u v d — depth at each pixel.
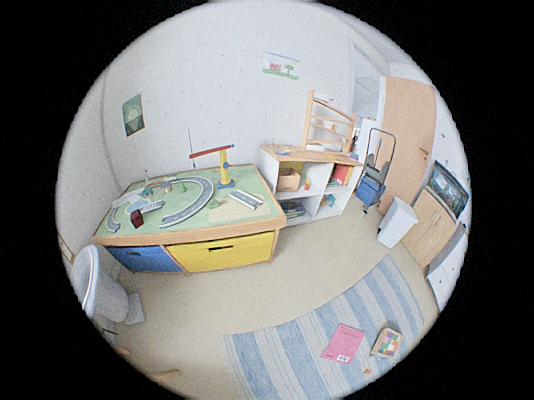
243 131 0.792
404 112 0.525
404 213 0.608
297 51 0.425
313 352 0.295
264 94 0.651
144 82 0.280
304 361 0.255
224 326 0.431
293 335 0.401
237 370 0.213
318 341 0.349
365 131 1.382
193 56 0.317
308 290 0.623
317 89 0.671
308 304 0.550
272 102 0.701
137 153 0.584
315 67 0.531
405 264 0.606
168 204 0.504
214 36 0.235
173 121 0.582
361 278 0.635
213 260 0.587
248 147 0.878
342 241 0.931
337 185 1.014
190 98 0.529
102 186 0.405
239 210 0.505
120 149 0.480
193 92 0.510
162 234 0.352
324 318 0.461
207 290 0.588
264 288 0.639
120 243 0.299
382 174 0.890
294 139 0.928
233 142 0.822
